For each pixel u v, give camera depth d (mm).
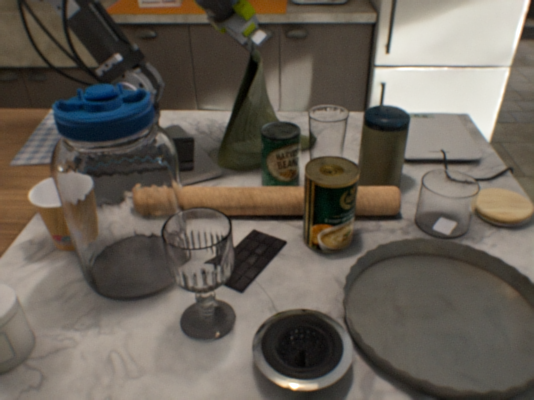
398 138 785
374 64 2201
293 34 2108
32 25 2138
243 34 772
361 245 733
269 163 831
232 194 778
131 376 544
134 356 567
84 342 586
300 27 2113
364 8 2097
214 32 2149
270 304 634
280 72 2233
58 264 708
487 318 605
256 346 538
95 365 558
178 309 629
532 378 532
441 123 1053
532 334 583
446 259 700
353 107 2308
